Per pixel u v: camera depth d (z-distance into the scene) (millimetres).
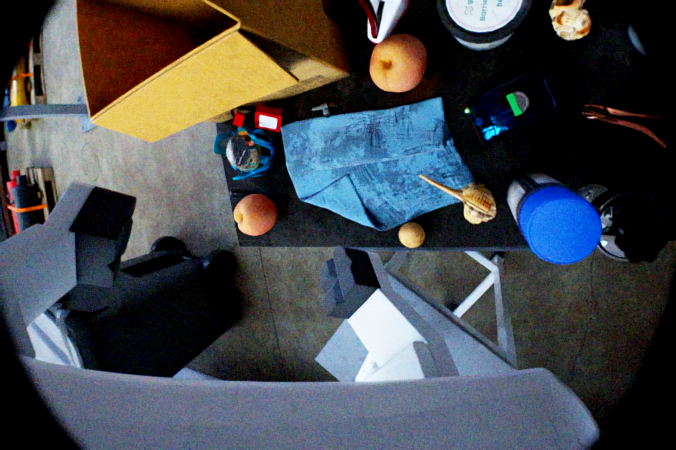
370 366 743
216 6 223
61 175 2988
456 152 440
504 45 383
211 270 1843
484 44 357
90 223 59
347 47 476
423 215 483
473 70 408
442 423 54
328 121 516
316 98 518
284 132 558
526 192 297
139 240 2508
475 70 406
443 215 469
